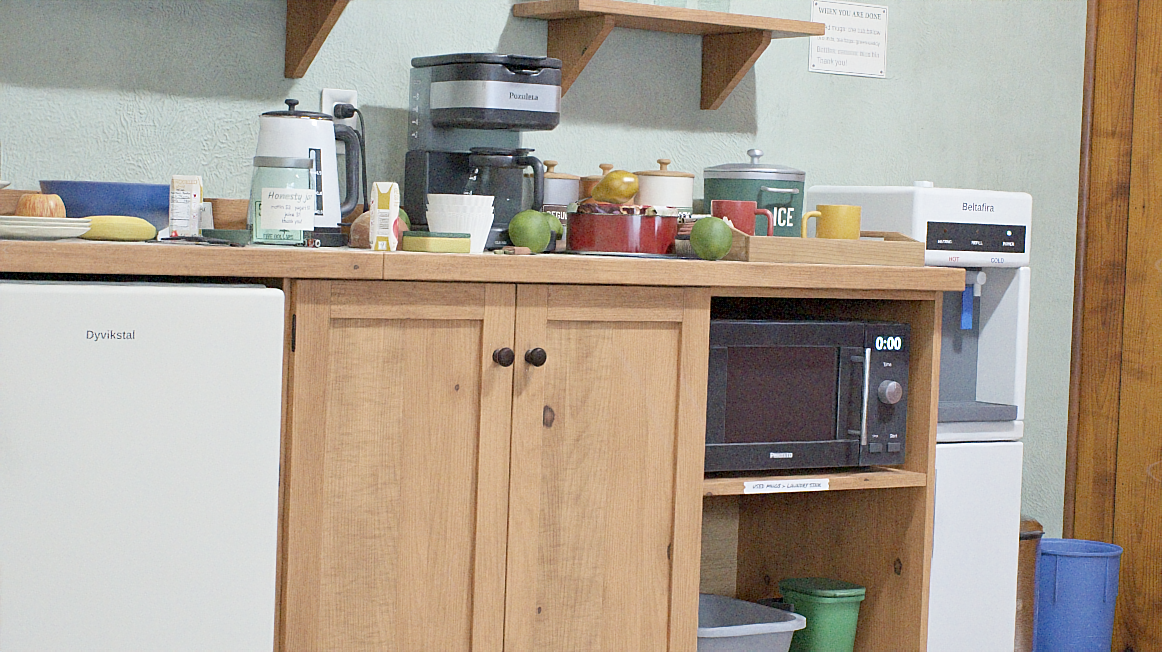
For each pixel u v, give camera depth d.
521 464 3.652
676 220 3.981
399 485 3.536
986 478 4.485
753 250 3.895
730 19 4.290
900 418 4.183
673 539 3.836
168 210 3.611
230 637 3.346
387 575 3.533
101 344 3.207
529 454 3.659
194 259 3.283
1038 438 5.130
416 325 3.538
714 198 4.373
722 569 4.619
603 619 3.771
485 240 3.761
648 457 3.806
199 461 3.302
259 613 3.371
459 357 3.585
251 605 3.362
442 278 3.521
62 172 3.795
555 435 3.697
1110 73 5.105
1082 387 5.166
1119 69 5.084
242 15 3.965
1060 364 5.157
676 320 3.812
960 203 4.405
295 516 3.427
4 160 3.737
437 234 3.560
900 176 4.851
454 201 3.714
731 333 3.949
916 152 4.874
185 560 3.298
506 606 3.651
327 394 3.456
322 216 3.757
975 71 4.957
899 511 4.244
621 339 3.761
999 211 4.465
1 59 3.725
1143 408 5.020
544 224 3.855
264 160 3.477
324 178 3.765
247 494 3.349
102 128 3.830
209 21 3.929
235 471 3.336
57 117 3.785
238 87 3.967
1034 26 5.051
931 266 4.409
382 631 3.534
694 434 3.846
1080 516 5.168
